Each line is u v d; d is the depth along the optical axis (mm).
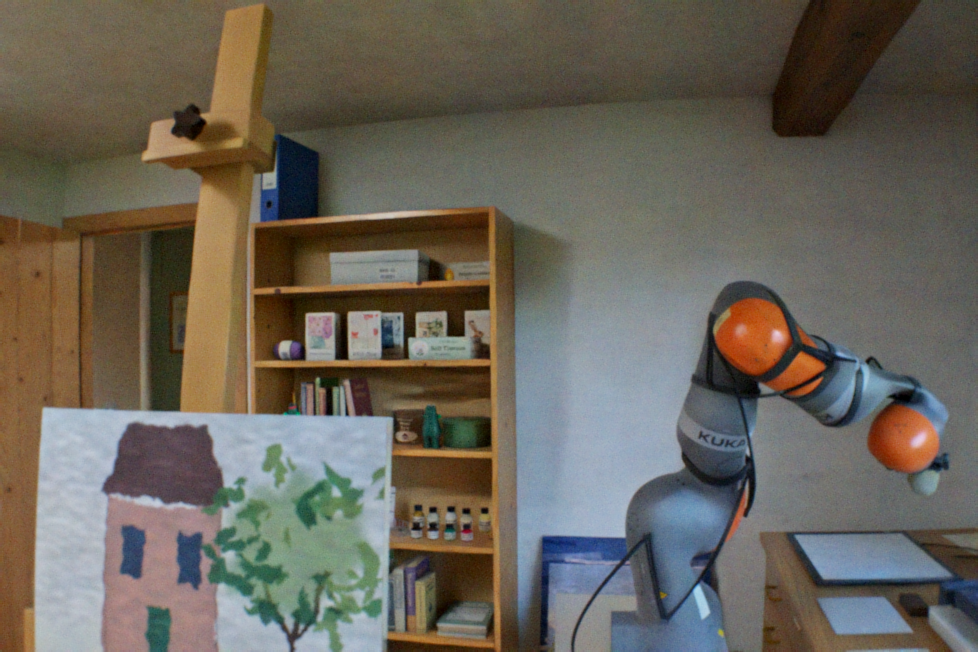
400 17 1872
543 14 1871
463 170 2717
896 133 2379
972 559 1705
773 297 1180
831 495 2423
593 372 2608
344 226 2577
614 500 2587
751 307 1148
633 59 2183
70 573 845
